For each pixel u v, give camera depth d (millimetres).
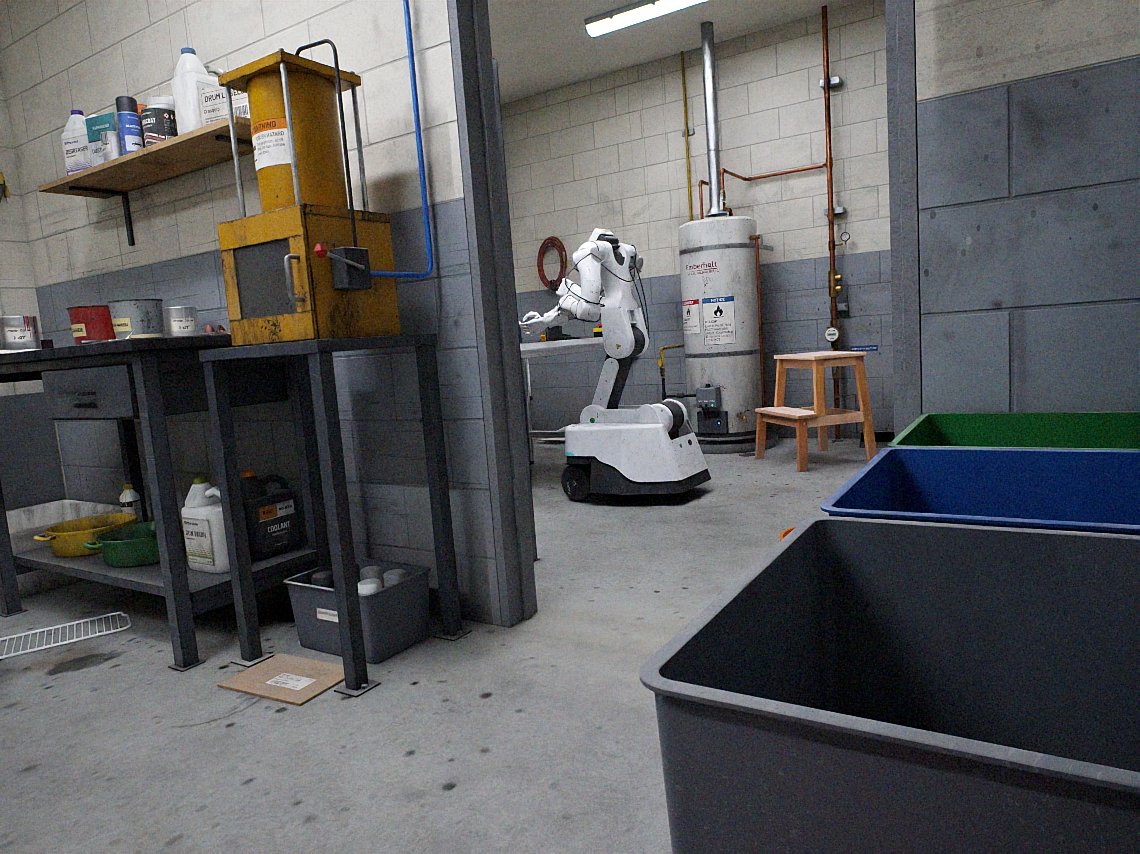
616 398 3871
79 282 3201
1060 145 1344
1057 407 1401
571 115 5881
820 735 397
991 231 1418
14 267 3344
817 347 5134
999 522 723
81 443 3386
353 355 2378
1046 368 1402
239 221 1911
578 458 3719
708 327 4871
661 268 5659
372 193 2239
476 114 2057
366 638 1996
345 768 1516
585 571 2664
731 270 4796
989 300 1435
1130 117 1287
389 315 2027
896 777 380
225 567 2252
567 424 6302
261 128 1880
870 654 766
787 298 5195
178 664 2081
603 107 5727
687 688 432
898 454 1142
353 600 1839
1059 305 1378
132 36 2760
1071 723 678
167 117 2418
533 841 1253
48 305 3370
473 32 2046
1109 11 1282
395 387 2300
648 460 3569
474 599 2248
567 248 6066
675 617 2178
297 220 1796
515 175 6232
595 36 4755
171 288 2851
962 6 1393
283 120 1864
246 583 2064
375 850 1260
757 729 416
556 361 6273
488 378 2104
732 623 568
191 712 1810
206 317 2759
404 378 2274
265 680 1940
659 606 2274
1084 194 1335
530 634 2133
